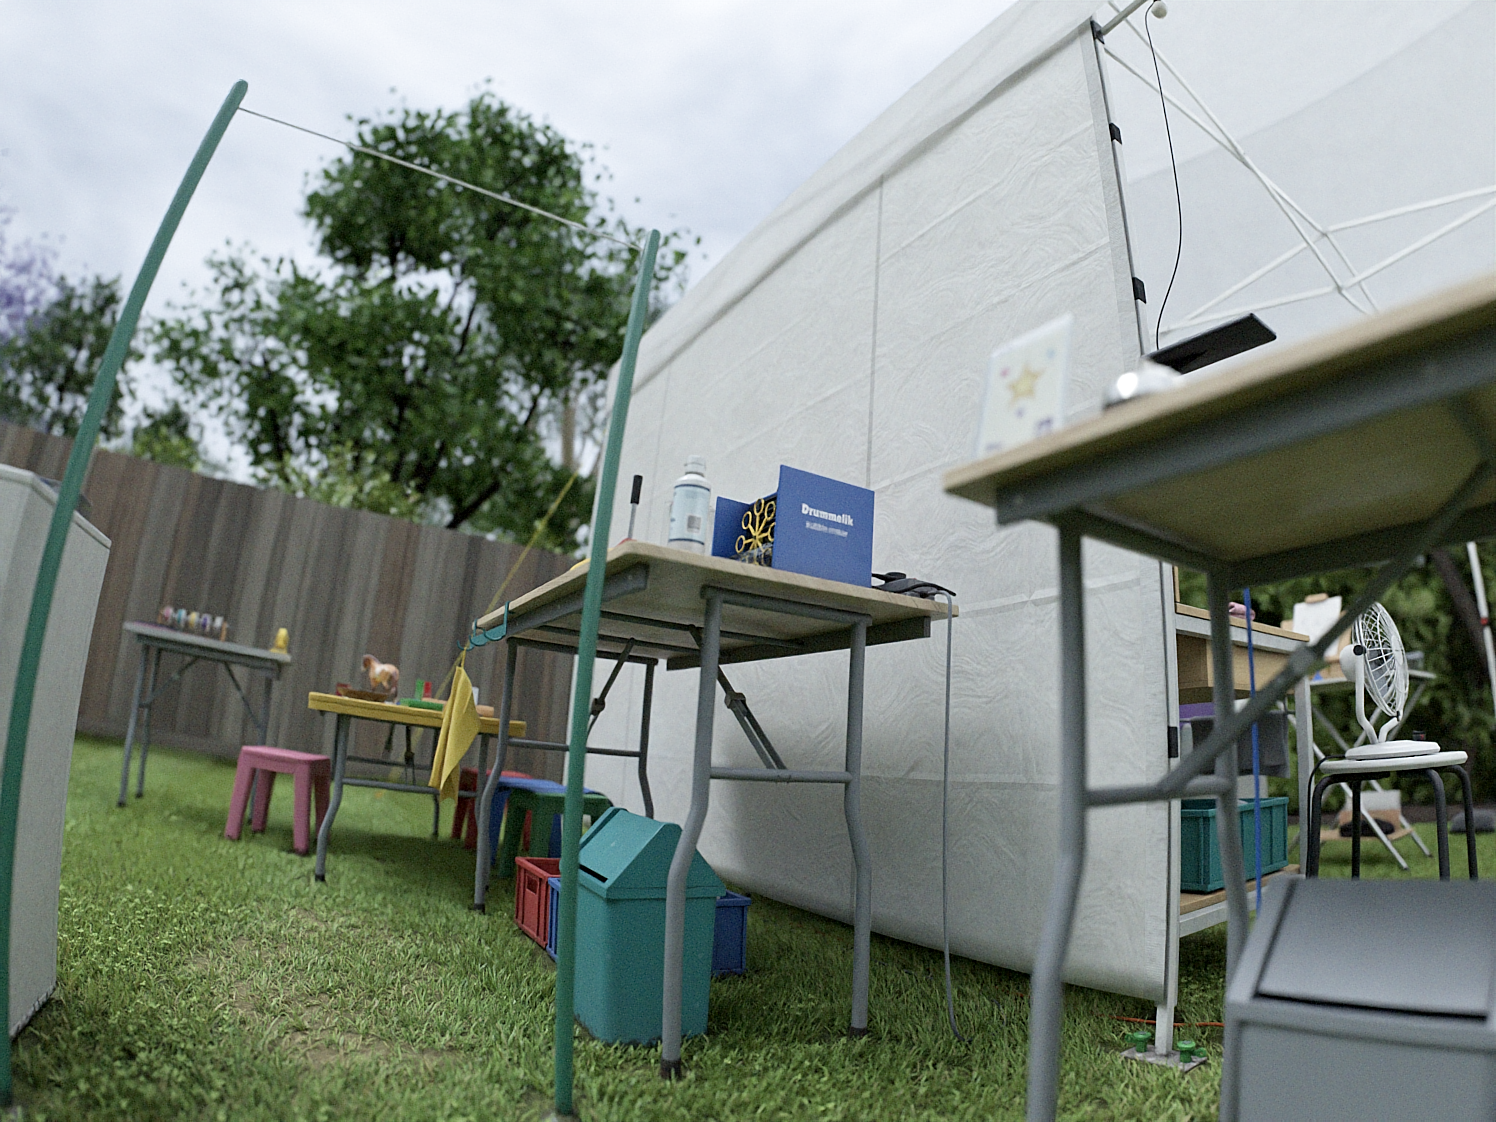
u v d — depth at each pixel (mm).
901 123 2159
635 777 2654
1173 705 1165
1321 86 2584
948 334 1793
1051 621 1371
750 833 1982
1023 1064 1003
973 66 1940
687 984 1065
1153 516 786
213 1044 669
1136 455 603
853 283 2192
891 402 1910
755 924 1855
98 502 3383
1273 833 1566
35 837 599
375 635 4362
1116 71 2211
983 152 1845
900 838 1536
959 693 1510
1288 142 2913
